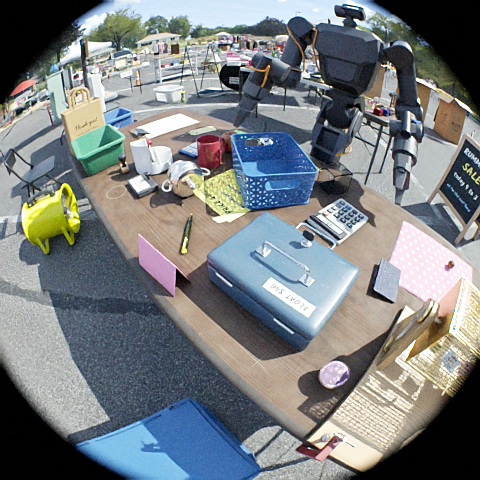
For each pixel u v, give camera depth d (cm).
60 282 133.8
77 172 88.5
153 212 69.1
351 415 30.6
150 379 98.8
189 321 46.8
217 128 110.8
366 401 32.0
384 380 34.4
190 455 52.6
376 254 58.4
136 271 55.0
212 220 66.7
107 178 83.1
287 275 44.0
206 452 54.0
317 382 37.6
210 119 120.1
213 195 74.1
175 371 103.0
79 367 96.6
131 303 128.2
